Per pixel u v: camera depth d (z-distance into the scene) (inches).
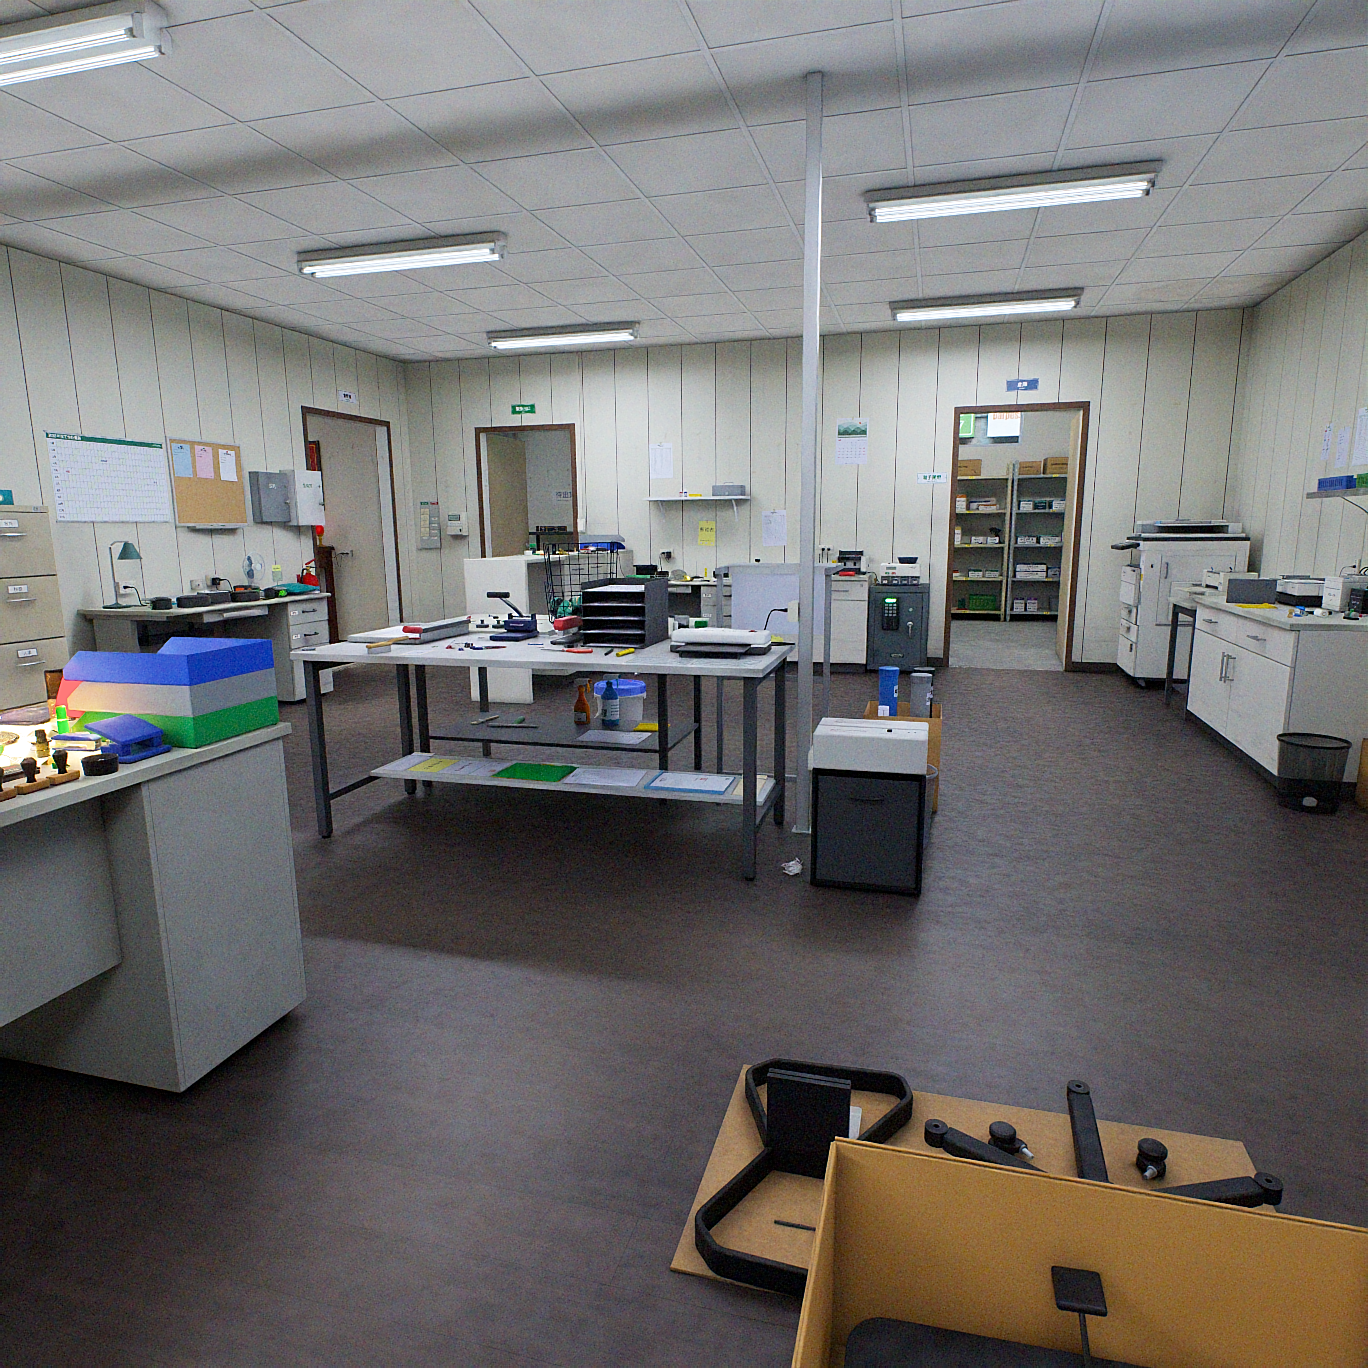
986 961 97.65
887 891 116.44
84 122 132.05
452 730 168.73
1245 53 115.74
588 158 146.80
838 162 149.44
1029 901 112.95
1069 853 129.10
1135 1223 45.83
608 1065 79.53
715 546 309.77
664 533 313.88
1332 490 170.41
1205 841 133.37
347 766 180.06
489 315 254.83
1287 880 118.70
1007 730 205.42
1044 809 148.91
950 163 150.07
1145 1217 45.63
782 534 302.71
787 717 221.50
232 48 112.12
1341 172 155.66
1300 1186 64.31
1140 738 196.65
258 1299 55.74
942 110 130.93
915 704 147.79
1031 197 155.12
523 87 122.82
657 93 124.91
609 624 143.77
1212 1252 45.02
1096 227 183.90
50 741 72.80
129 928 72.47
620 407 309.98
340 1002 90.53
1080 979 93.62
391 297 234.28
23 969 65.26
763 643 124.52
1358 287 190.27
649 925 107.24
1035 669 289.47
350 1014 88.28
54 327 199.88
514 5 103.46
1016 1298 48.39
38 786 63.07
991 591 443.85
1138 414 267.48
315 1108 74.03
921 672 152.46
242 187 157.79
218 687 76.69
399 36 109.76
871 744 112.53
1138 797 154.85
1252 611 169.70
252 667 80.48
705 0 102.85
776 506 301.59
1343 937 102.41
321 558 345.43
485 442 330.19
